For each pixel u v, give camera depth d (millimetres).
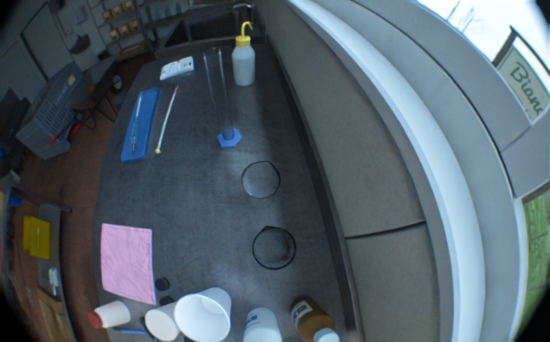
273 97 535
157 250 296
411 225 154
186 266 290
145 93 509
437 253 78
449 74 102
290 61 469
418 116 120
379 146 189
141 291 236
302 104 437
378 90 135
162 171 387
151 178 374
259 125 476
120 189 347
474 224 72
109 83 1323
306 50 346
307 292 286
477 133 78
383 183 188
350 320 226
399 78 148
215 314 239
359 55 158
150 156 403
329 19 219
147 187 362
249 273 300
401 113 117
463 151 95
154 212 336
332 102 287
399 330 114
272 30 609
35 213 683
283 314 260
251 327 182
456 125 100
